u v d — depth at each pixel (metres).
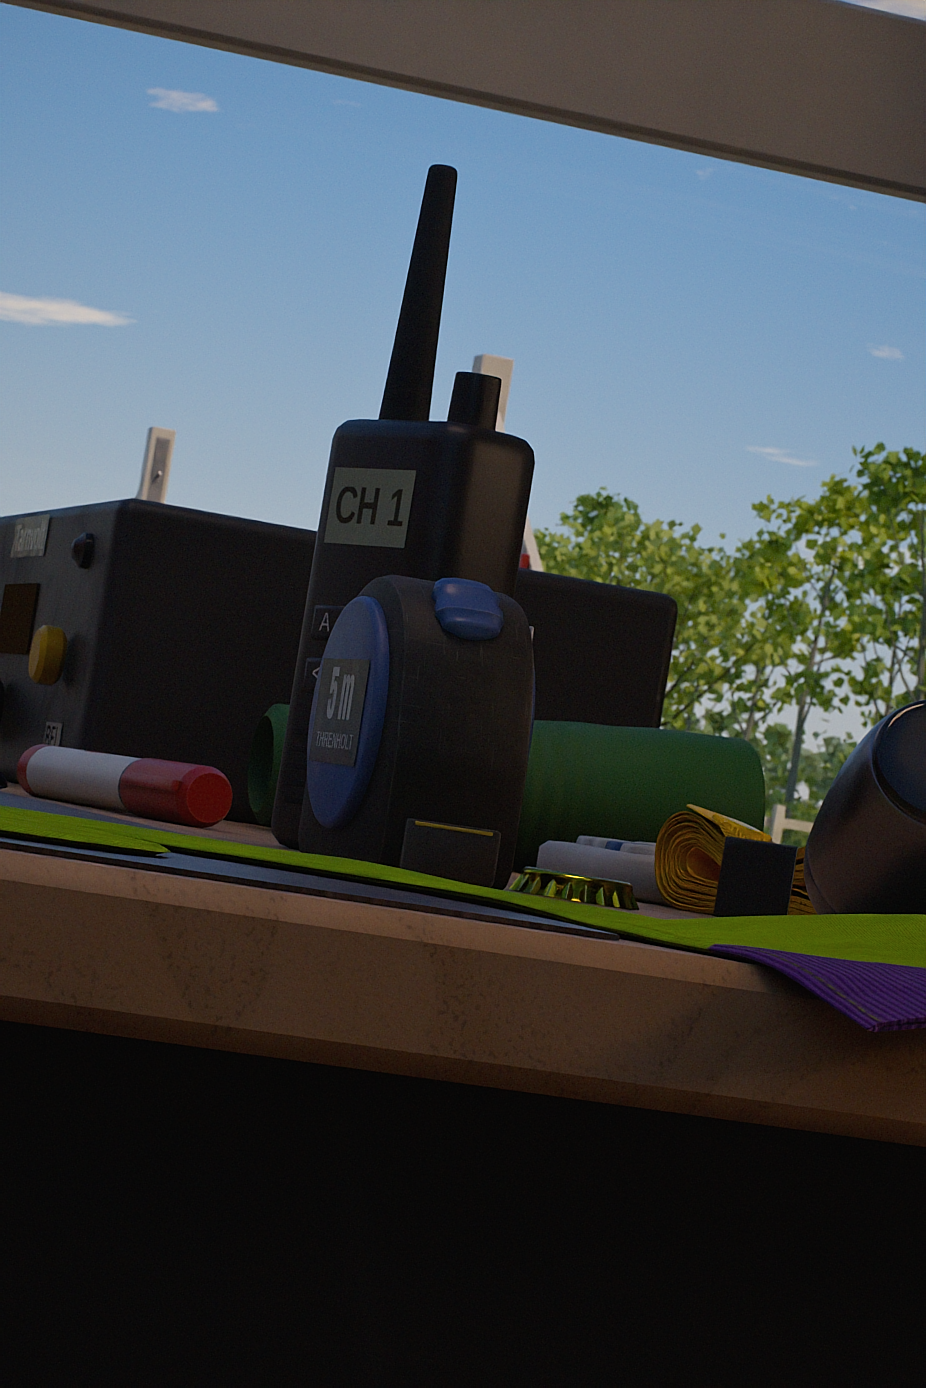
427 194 1.024
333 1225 0.629
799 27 2.211
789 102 2.210
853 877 0.813
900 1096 0.621
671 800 1.252
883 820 0.797
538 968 0.602
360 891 0.638
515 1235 0.639
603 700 1.441
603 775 1.249
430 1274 0.634
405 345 1.020
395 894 0.656
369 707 0.850
